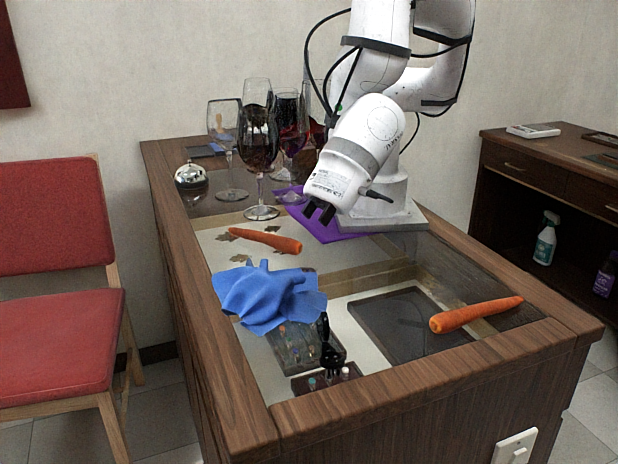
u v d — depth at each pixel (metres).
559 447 1.537
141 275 1.719
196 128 1.572
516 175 1.899
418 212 0.967
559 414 0.742
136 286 1.730
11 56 1.269
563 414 1.661
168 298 1.678
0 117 1.339
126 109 1.463
